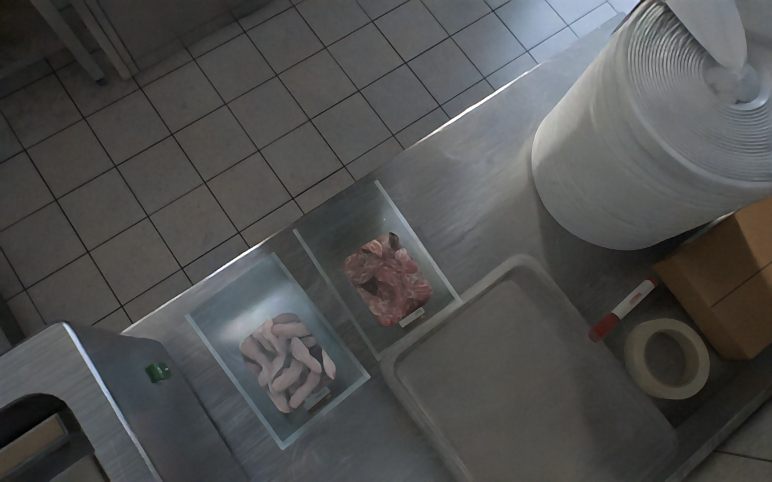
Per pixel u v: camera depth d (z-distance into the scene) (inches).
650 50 22.44
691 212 23.99
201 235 62.80
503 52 72.98
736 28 22.83
